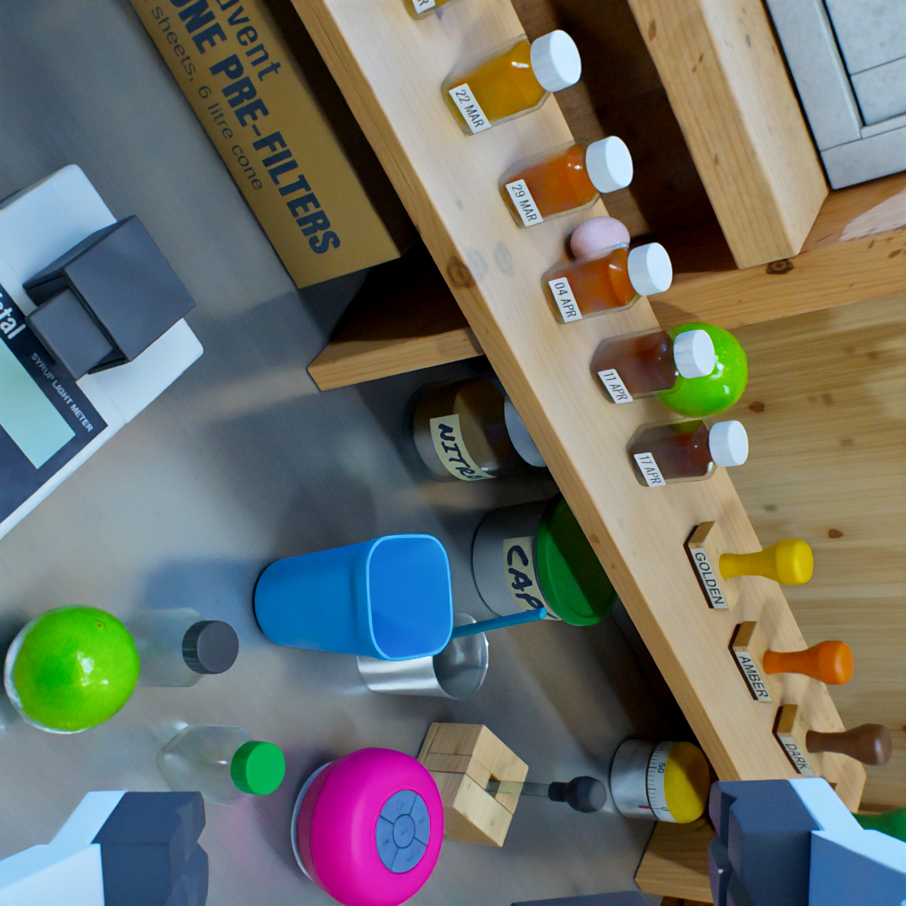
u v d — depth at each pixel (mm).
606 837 856
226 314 618
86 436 479
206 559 590
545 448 597
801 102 651
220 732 586
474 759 675
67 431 472
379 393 709
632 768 856
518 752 782
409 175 521
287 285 657
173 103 605
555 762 815
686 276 678
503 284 562
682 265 695
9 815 493
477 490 777
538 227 592
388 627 609
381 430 707
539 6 692
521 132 589
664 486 670
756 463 848
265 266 645
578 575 742
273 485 632
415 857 613
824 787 142
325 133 581
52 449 466
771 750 746
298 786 623
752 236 628
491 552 752
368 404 700
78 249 465
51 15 552
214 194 621
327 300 681
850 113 631
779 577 652
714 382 621
